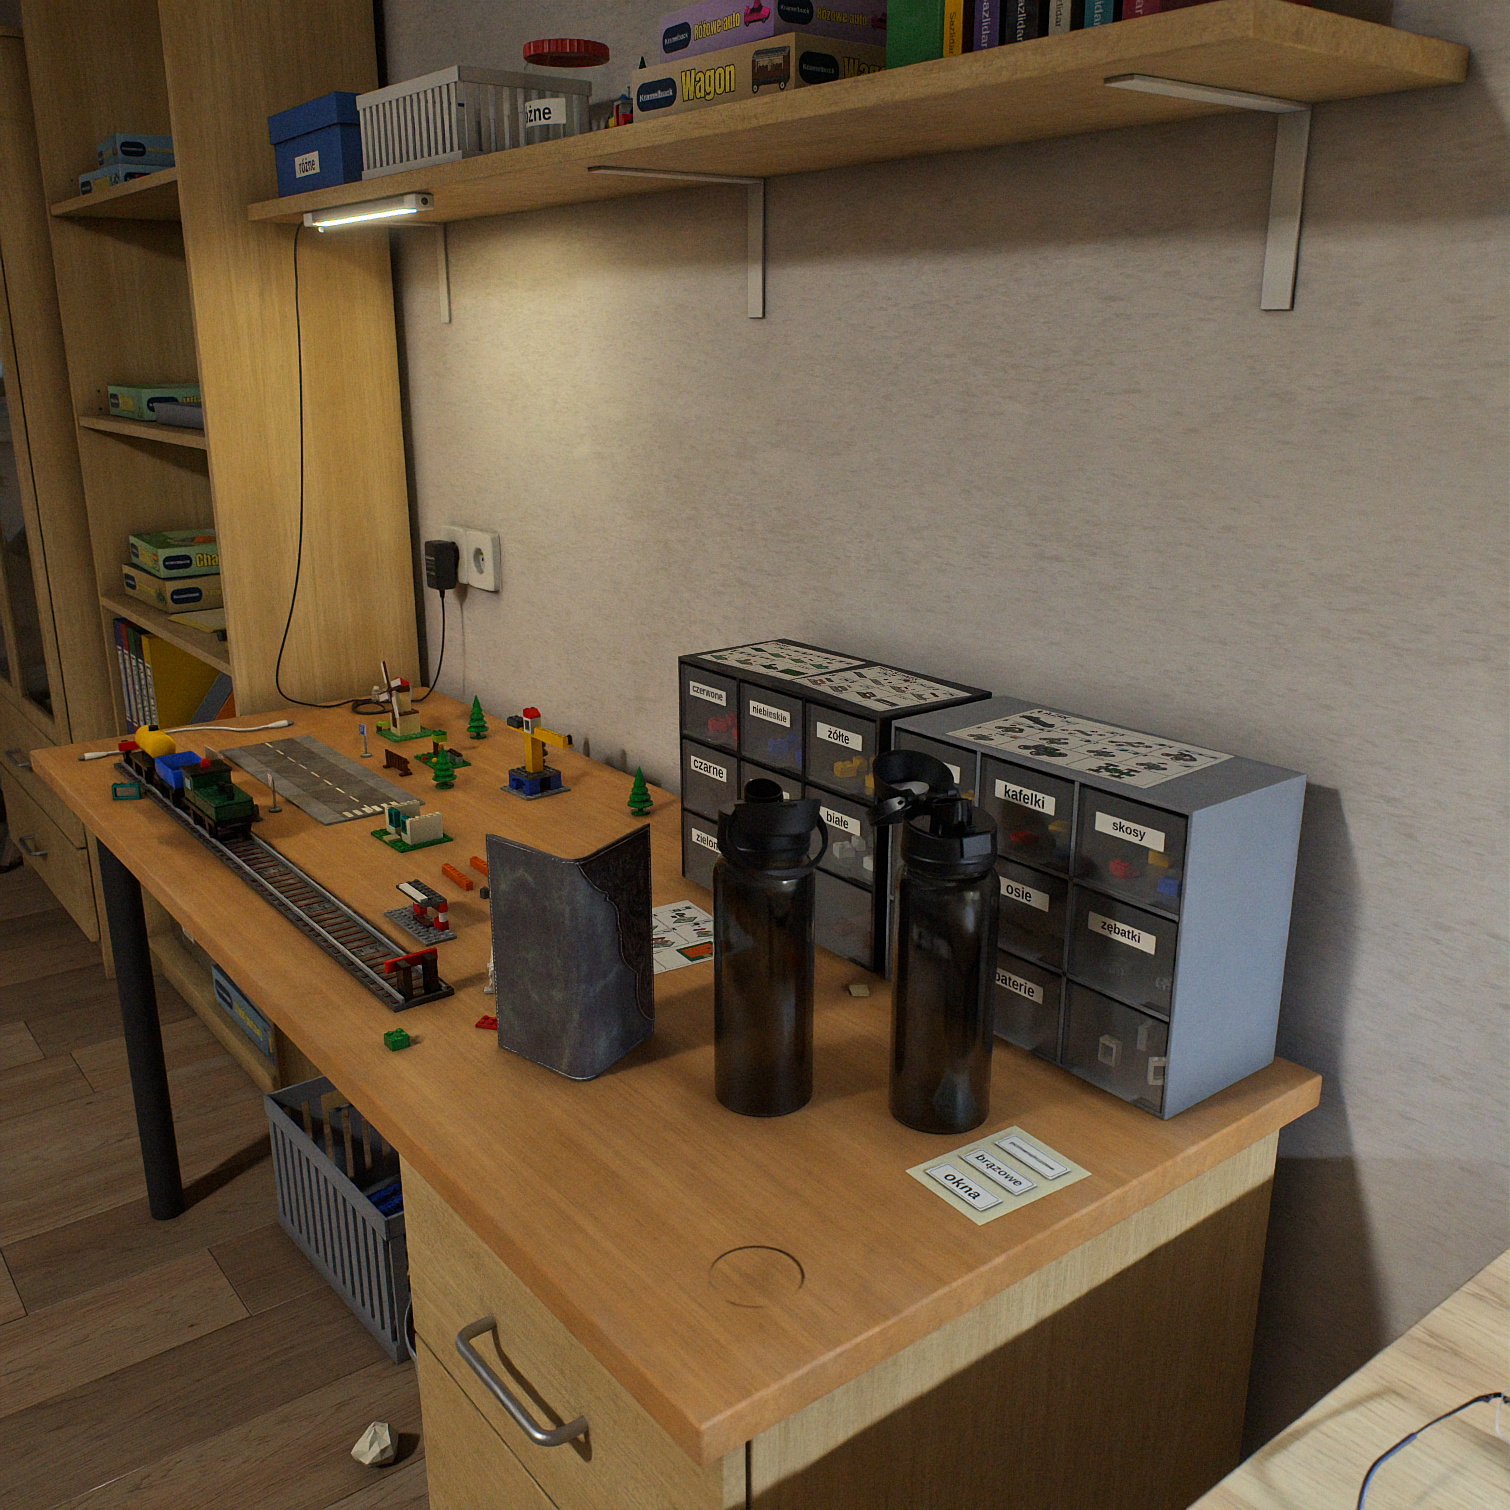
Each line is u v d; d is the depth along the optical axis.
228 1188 2.217
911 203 1.297
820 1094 1.065
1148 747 1.104
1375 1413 0.721
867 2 1.160
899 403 1.356
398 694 2.003
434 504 2.206
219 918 1.389
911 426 1.349
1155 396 1.127
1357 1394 0.734
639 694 1.825
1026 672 1.288
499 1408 1.050
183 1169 2.267
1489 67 0.887
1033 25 0.916
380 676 2.273
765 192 1.455
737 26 1.157
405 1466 1.671
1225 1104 1.049
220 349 2.009
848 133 1.125
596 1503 0.939
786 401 1.488
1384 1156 1.085
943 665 1.372
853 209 1.358
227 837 1.596
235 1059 2.613
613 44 1.619
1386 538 0.996
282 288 2.042
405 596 2.269
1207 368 1.085
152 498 2.736
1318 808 1.077
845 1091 1.069
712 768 1.410
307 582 2.164
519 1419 0.931
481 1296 1.038
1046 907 1.082
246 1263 2.037
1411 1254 1.081
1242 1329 1.148
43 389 2.611
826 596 1.493
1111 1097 1.059
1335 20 0.801
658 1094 1.066
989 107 0.996
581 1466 0.948
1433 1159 1.052
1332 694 1.051
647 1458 0.865
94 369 2.621
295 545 2.140
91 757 1.907
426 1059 1.118
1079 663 1.237
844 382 1.412
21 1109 2.445
